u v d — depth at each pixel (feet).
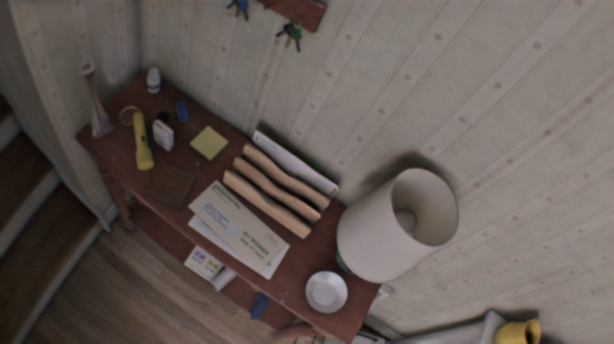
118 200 3.958
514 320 3.398
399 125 2.381
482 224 2.634
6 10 1.452
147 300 4.682
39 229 3.920
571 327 2.932
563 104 1.588
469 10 1.542
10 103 3.177
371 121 2.486
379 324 5.321
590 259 2.197
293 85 2.601
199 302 4.946
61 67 2.270
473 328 3.559
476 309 3.624
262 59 2.549
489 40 1.603
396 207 2.846
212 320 4.893
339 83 2.375
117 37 2.744
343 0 1.875
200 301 4.958
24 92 2.508
